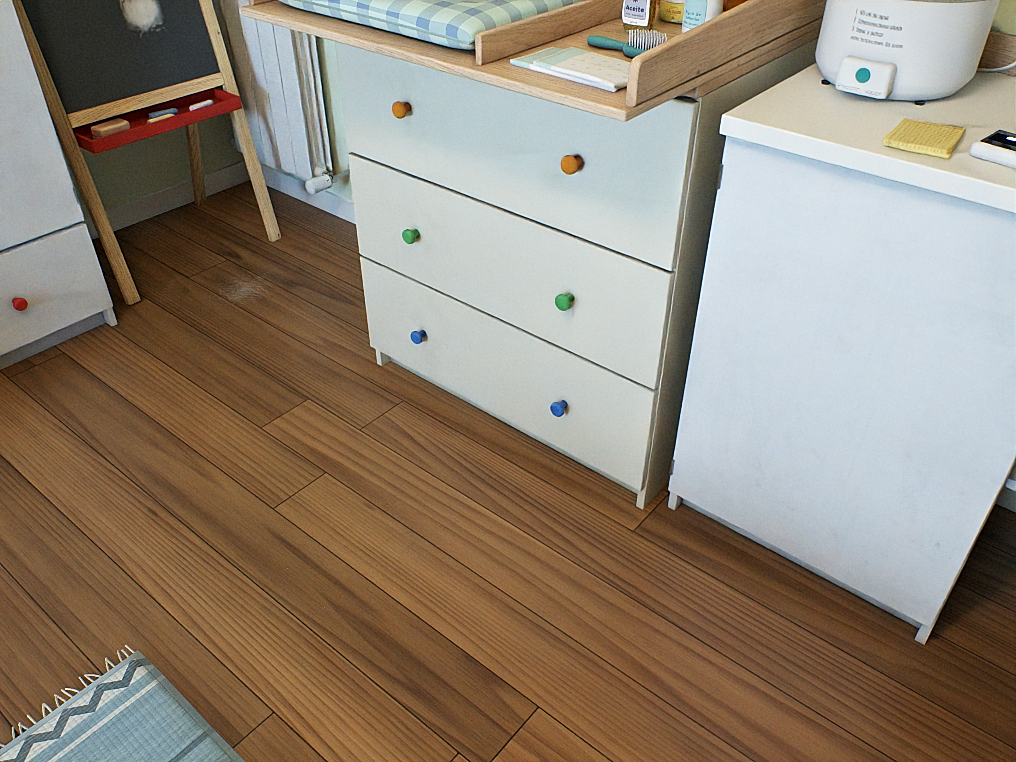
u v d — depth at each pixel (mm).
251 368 2163
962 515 1317
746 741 1361
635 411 1621
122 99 2250
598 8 1399
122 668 1452
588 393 1683
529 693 1426
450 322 1867
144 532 1710
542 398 1784
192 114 2334
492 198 1600
